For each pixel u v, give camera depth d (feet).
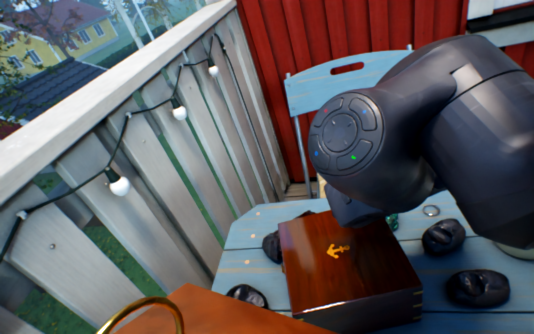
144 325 0.885
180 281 2.470
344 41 4.328
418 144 0.860
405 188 0.914
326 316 1.406
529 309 1.433
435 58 0.783
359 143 0.739
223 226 3.293
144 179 2.261
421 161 0.981
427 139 0.808
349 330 1.507
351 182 0.790
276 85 4.942
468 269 1.655
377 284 1.381
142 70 2.192
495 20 3.768
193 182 2.874
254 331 0.846
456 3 3.869
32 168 1.395
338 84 3.427
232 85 3.951
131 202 2.050
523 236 0.651
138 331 0.861
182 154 2.690
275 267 2.009
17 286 1.409
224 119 3.606
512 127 0.657
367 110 0.740
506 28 3.886
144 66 2.222
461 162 0.726
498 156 0.659
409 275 1.373
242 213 3.822
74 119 1.631
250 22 4.387
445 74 0.750
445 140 0.756
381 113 0.731
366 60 3.307
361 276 1.432
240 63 4.474
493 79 0.711
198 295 1.024
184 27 3.169
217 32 3.782
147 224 2.175
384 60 3.269
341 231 1.670
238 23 4.413
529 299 1.465
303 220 1.811
